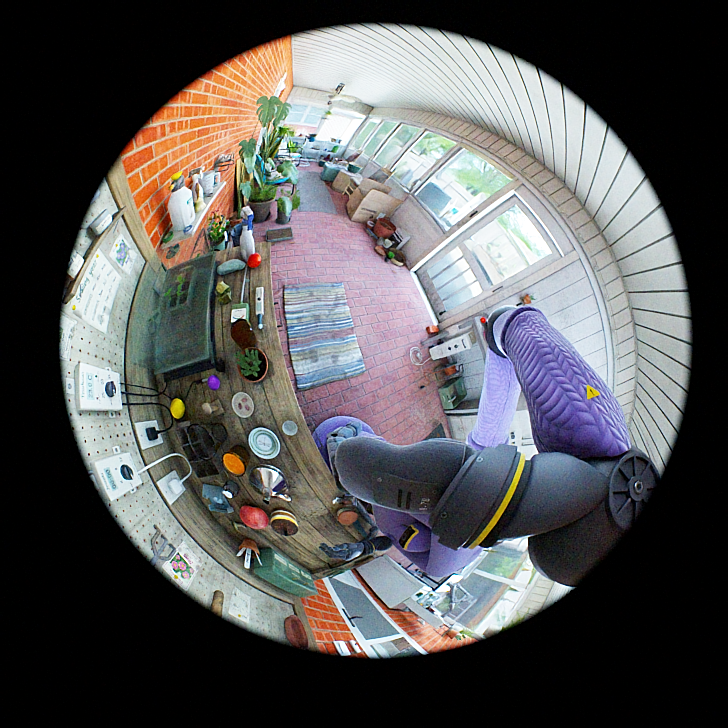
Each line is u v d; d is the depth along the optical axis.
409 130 1.144
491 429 0.224
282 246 1.459
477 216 1.299
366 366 1.568
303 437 0.400
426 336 2.129
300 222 1.677
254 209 1.126
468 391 2.013
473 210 1.237
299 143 1.664
